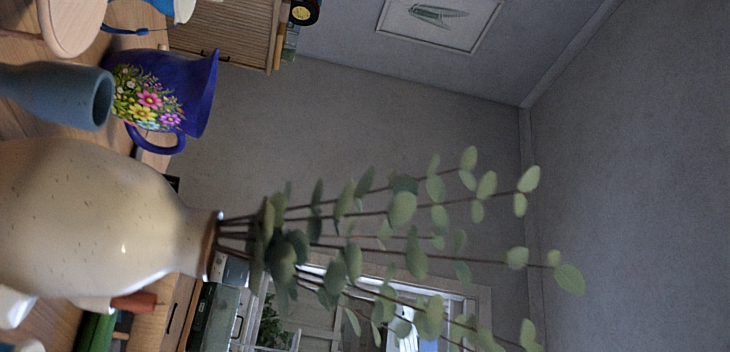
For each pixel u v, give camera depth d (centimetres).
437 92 345.1
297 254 41.4
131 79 60.2
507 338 272.1
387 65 335.3
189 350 208.8
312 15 258.0
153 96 60.5
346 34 316.9
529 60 316.8
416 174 310.2
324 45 327.1
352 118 320.5
